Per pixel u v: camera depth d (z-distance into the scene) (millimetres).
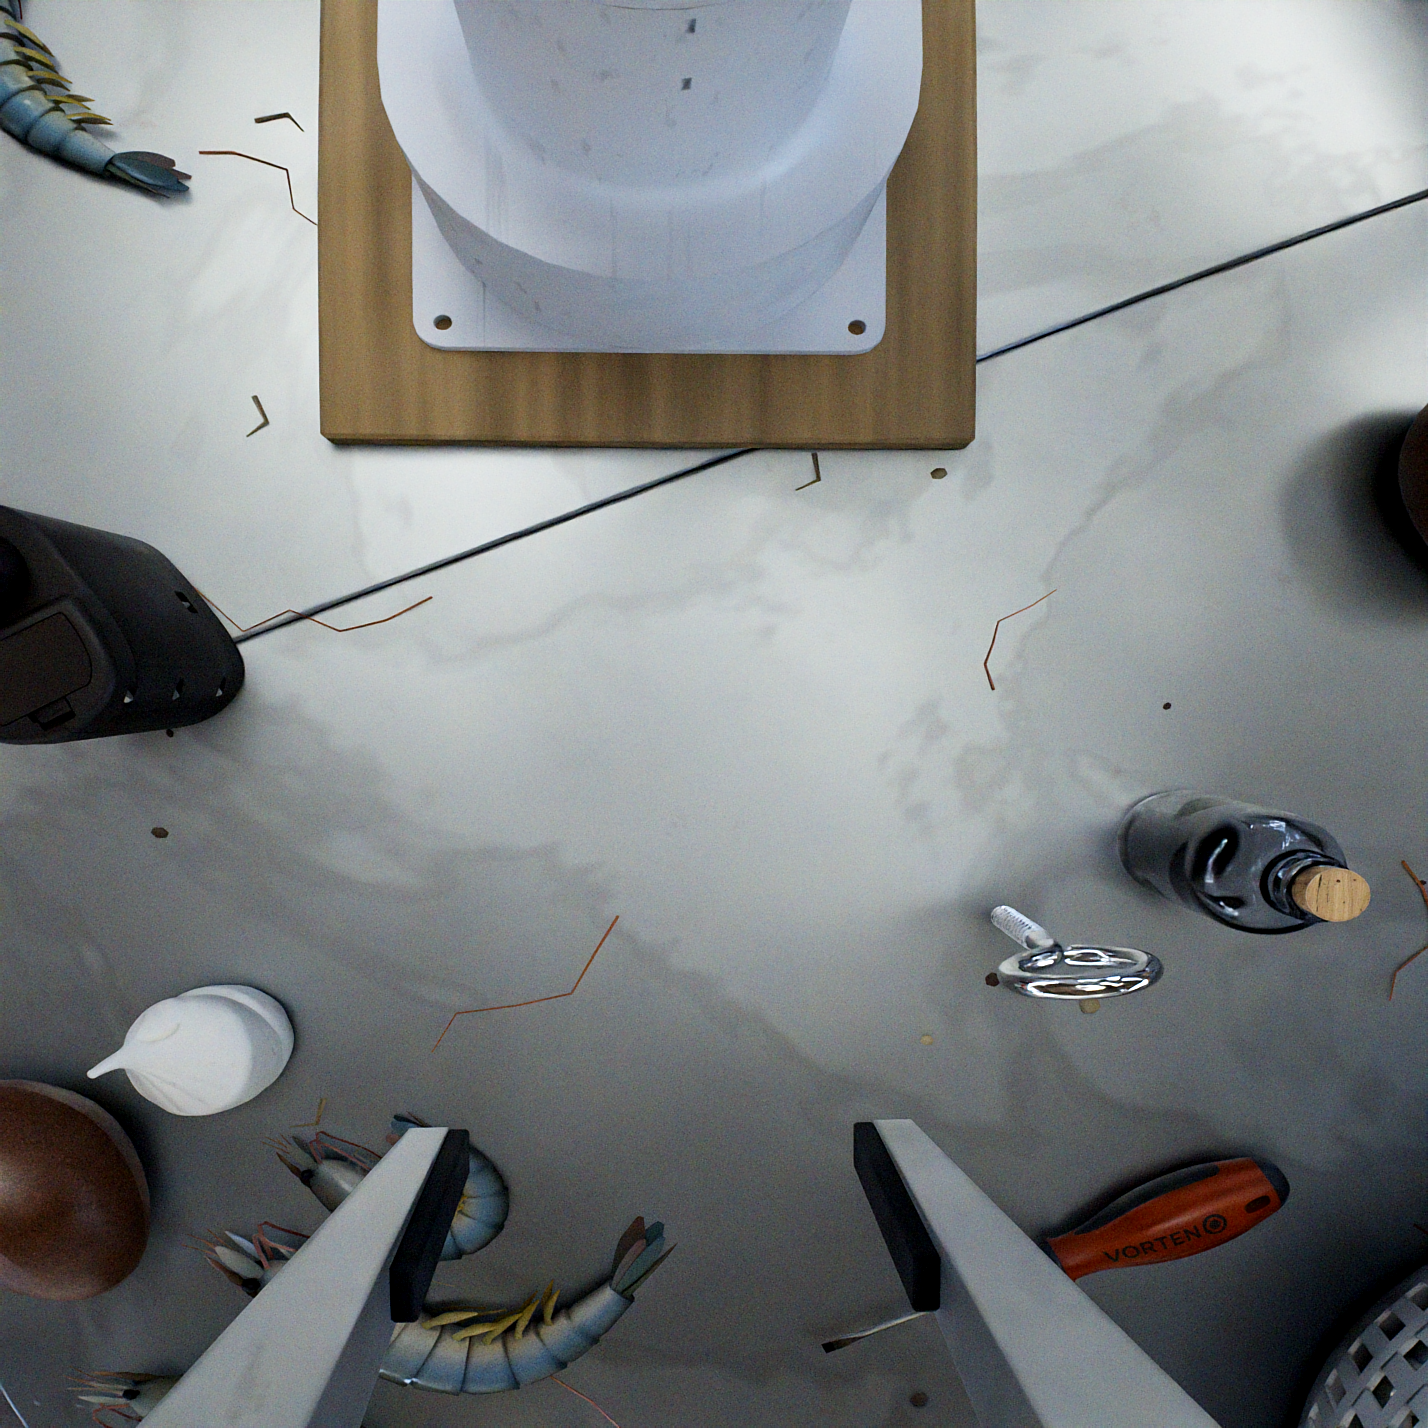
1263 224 424
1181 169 422
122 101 406
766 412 406
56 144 396
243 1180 422
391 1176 123
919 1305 107
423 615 417
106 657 315
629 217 327
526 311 390
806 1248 431
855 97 329
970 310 408
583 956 424
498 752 420
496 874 422
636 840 423
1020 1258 104
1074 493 425
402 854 420
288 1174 422
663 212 326
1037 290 422
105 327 409
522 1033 424
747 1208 430
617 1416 431
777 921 426
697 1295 430
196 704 382
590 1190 427
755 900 426
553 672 420
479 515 417
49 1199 366
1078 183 421
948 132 405
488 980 423
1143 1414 80
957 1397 436
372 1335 98
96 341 409
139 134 407
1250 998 435
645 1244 414
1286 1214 438
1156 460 426
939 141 405
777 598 422
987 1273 101
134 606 347
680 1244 429
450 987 422
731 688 423
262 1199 422
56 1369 421
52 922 416
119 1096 419
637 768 422
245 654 415
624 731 422
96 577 335
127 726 347
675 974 426
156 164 396
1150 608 428
